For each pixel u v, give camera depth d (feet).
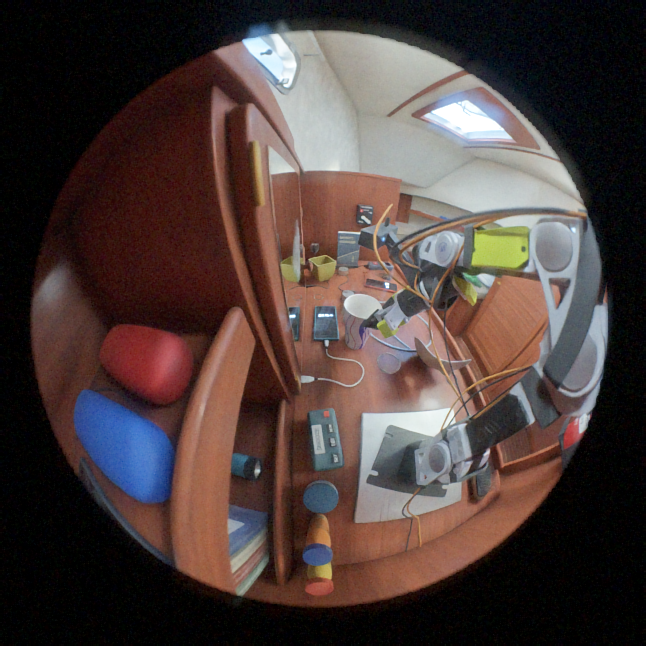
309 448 0.864
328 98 1.058
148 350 0.248
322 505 0.500
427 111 1.059
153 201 0.183
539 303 1.538
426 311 1.825
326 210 2.279
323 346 1.487
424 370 1.245
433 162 3.227
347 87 0.973
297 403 1.102
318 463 0.642
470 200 3.419
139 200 0.166
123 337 0.261
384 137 2.761
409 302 0.844
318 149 1.865
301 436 0.924
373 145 3.191
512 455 1.320
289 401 0.902
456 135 1.454
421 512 0.407
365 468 0.715
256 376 0.675
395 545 0.266
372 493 0.585
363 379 1.233
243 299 0.390
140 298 0.355
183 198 0.204
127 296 0.340
